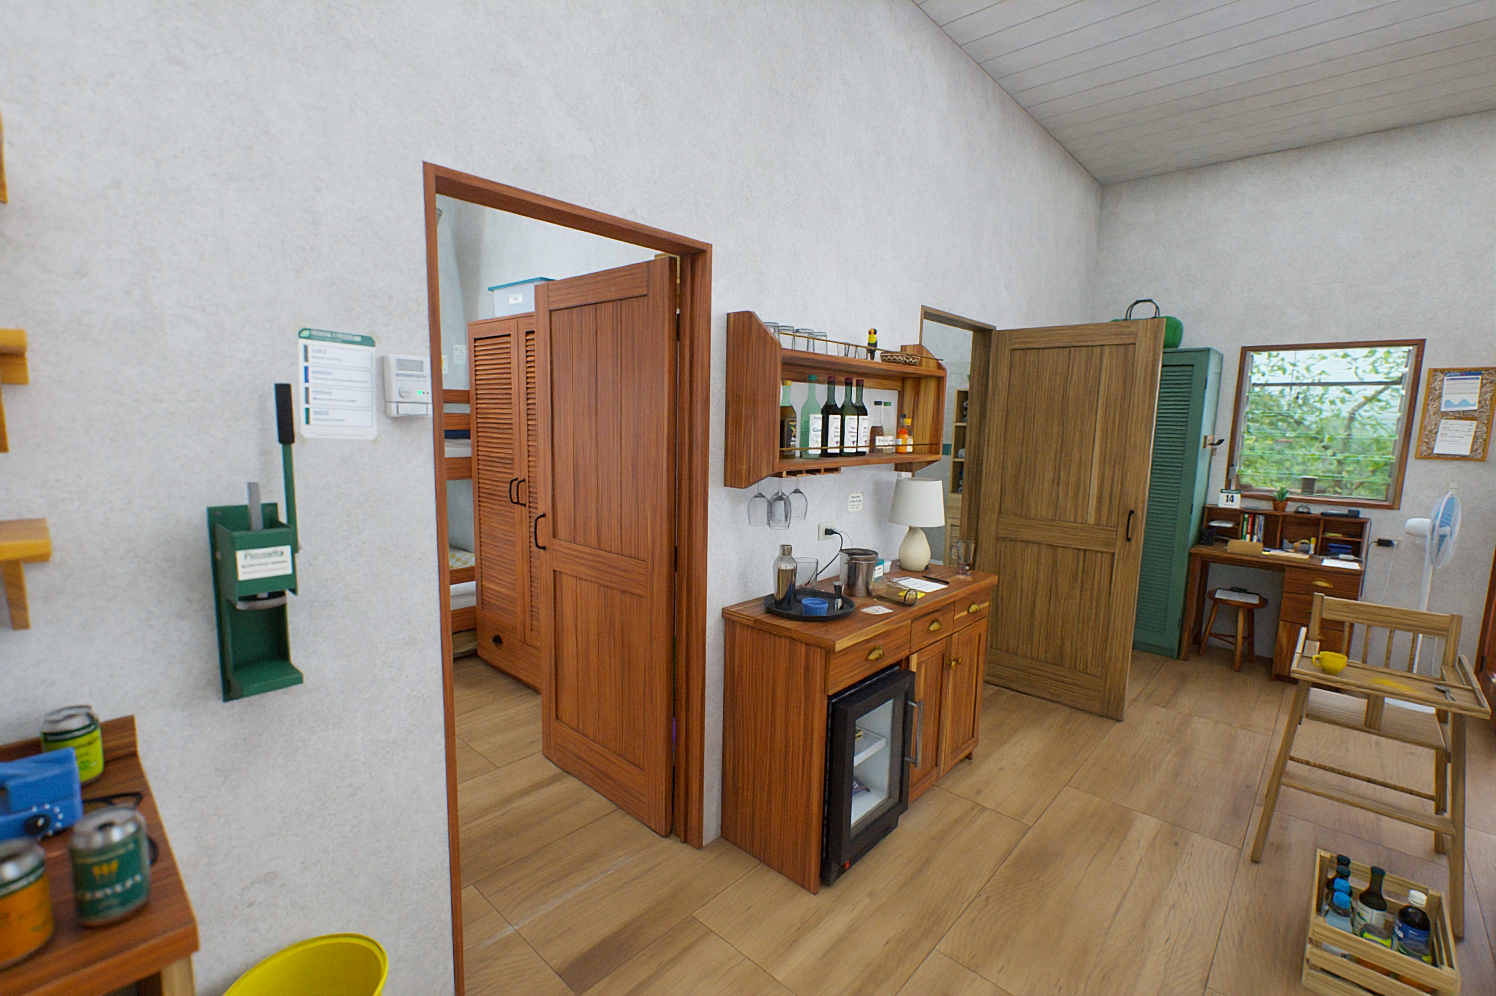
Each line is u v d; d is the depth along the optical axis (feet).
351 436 4.541
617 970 5.962
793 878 7.138
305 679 4.493
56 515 3.540
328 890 4.742
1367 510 13.231
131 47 3.562
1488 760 10.150
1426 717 7.462
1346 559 12.956
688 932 6.418
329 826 4.702
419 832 5.190
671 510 7.341
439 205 16.592
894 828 7.927
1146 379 10.479
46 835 3.107
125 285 3.642
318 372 4.357
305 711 4.513
